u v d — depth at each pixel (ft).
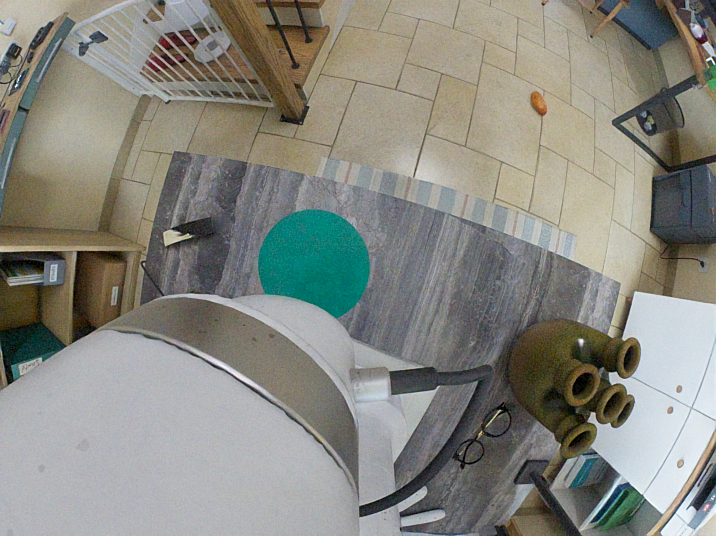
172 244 1.380
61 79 1.705
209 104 3.666
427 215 1.321
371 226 1.334
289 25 2.960
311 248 0.836
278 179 1.338
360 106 3.595
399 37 3.489
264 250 0.839
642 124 3.235
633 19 2.559
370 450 0.821
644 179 3.414
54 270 2.171
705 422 1.188
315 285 0.845
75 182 2.801
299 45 2.979
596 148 3.452
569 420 0.823
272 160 3.687
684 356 1.930
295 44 2.980
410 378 0.274
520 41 3.383
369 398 0.269
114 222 3.848
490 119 3.526
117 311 3.576
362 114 3.602
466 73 3.491
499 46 3.418
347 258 0.837
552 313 1.321
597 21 3.167
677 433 1.573
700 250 2.602
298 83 3.019
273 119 3.650
